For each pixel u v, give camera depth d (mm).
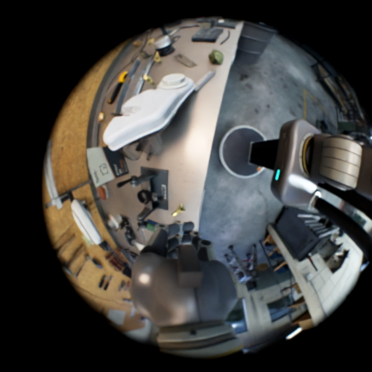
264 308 1113
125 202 417
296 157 192
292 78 571
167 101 145
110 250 429
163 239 101
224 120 1021
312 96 640
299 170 205
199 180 380
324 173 122
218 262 83
